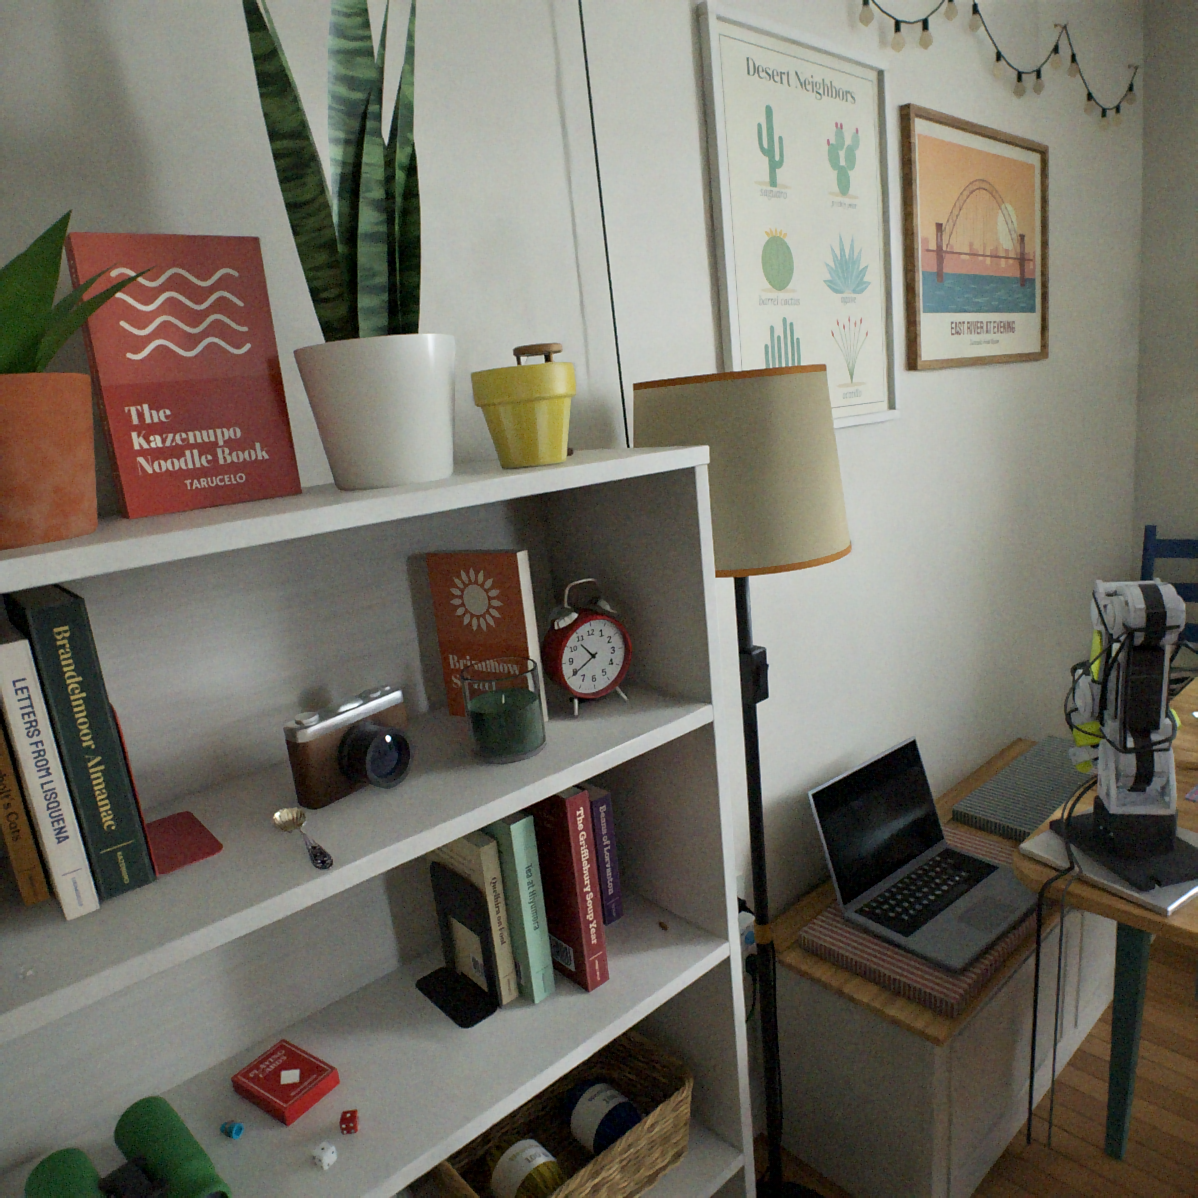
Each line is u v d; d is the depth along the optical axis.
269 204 0.866
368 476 0.769
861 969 1.387
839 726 1.673
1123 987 1.412
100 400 0.709
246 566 0.878
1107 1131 1.493
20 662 0.600
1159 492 2.603
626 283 1.191
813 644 1.584
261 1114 0.835
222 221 0.838
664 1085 1.140
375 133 0.718
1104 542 2.529
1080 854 1.131
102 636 0.797
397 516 0.680
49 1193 0.701
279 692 0.916
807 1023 1.476
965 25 1.712
